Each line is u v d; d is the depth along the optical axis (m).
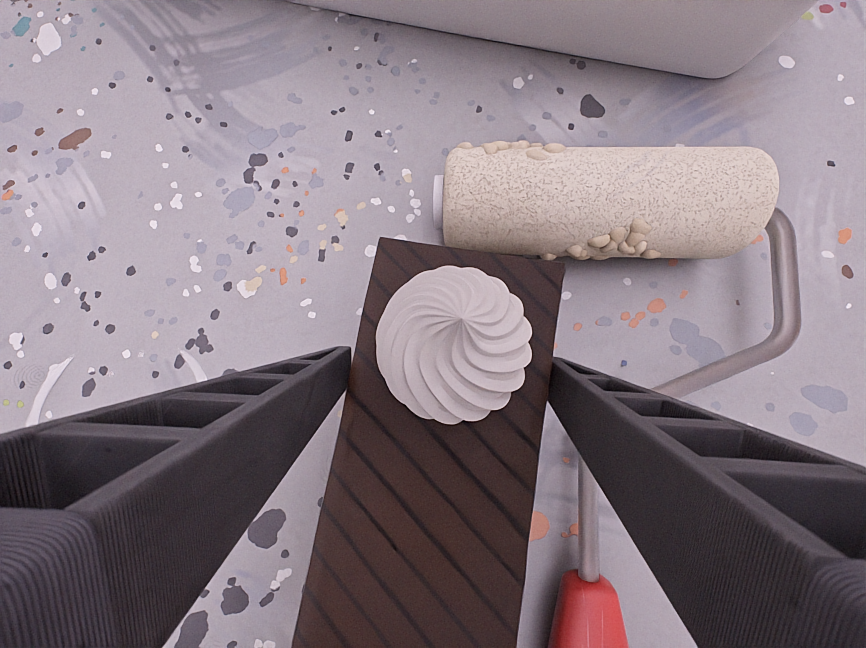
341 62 0.153
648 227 0.104
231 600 0.122
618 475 0.055
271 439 0.055
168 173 0.150
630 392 0.071
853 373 0.121
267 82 0.153
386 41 0.153
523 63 0.147
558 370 0.086
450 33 0.152
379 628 0.080
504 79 0.147
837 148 0.133
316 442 0.128
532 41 0.143
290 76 0.153
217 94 0.154
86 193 0.150
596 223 0.105
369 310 0.092
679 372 0.124
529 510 0.082
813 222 0.130
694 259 0.130
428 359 0.069
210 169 0.149
